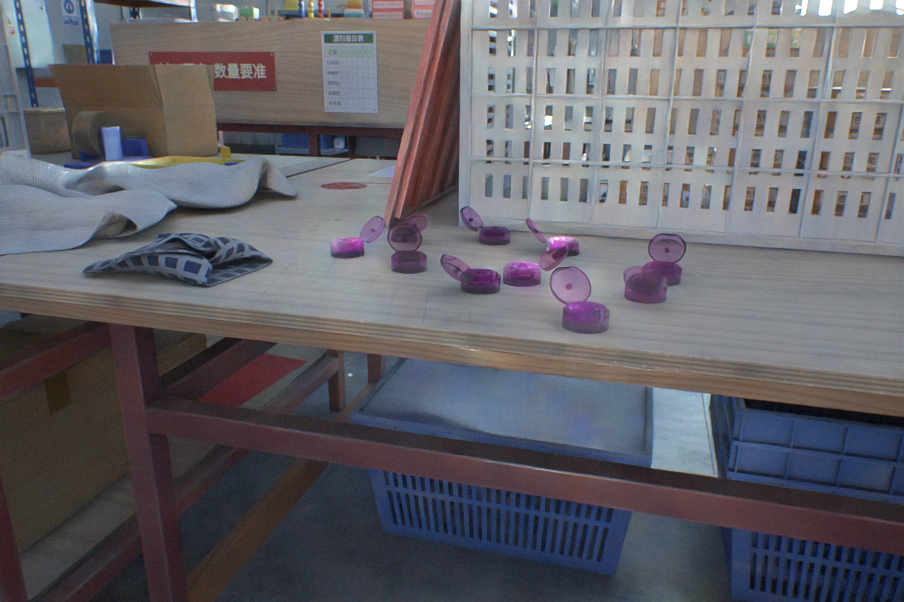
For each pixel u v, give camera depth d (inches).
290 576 55.08
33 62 238.04
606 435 53.06
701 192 37.49
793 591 53.79
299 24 111.64
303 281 30.41
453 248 36.48
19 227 36.11
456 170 52.92
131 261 30.02
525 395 59.58
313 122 115.76
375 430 35.36
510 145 52.71
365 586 54.09
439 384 61.53
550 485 32.25
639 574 55.69
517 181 40.00
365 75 111.09
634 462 50.59
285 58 113.95
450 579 54.93
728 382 22.61
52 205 36.41
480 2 37.67
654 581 54.93
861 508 29.33
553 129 38.60
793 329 25.18
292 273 31.62
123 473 54.74
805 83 34.66
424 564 56.59
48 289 29.21
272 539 59.44
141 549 49.25
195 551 57.85
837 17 33.15
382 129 114.14
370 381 73.97
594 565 55.59
